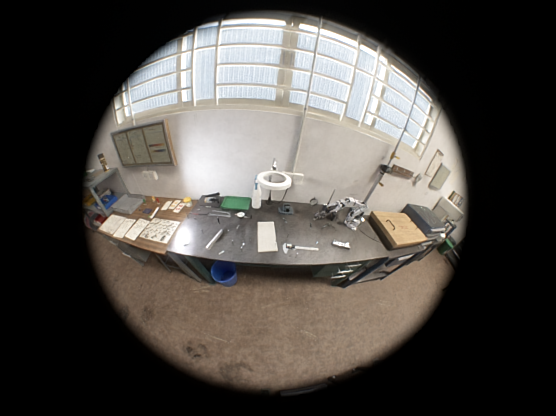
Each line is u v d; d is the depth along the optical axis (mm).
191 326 761
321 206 1109
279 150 819
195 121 659
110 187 903
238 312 970
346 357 627
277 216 937
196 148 778
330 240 802
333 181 980
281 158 857
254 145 793
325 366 586
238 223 834
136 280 894
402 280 1250
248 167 896
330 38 356
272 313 1004
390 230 853
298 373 551
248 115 668
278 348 741
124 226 670
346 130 716
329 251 729
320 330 878
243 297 1097
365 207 777
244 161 864
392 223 934
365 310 1002
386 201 1132
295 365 614
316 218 964
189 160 831
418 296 990
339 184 999
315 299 1140
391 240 794
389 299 1061
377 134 717
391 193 1060
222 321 873
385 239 868
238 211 929
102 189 831
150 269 1062
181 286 1039
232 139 759
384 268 1271
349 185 1005
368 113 639
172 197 1052
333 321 944
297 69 505
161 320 699
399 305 966
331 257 695
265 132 740
